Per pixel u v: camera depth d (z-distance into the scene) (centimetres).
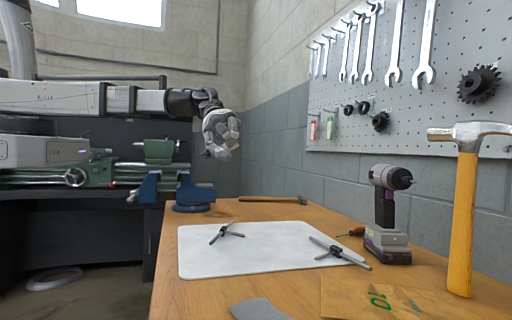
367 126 100.6
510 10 60.8
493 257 62.2
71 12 245.7
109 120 244.6
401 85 86.0
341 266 62.6
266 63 224.0
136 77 77.6
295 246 72.7
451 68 70.3
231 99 290.6
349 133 110.6
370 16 100.9
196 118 280.6
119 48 255.8
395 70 81.7
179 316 41.4
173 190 107.8
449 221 71.6
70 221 222.3
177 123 262.3
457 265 51.9
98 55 250.8
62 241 221.4
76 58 245.6
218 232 81.3
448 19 71.7
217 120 61.6
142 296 200.8
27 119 79.7
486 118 62.1
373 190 99.4
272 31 212.3
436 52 74.5
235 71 290.4
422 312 45.0
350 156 112.7
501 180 60.8
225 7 283.8
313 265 61.4
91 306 186.1
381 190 70.8
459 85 63.7
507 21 60.8
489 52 62.6
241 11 289.1
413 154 81.0
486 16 64.1
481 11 65.1
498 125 47.9
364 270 61.1
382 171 68.2
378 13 96.9
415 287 54.0
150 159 225.7
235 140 60.4
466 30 67.4
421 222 79.8
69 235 222.6
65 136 234.7
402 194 86.9
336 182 121.7
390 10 91.3
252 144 256.9
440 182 74.5
